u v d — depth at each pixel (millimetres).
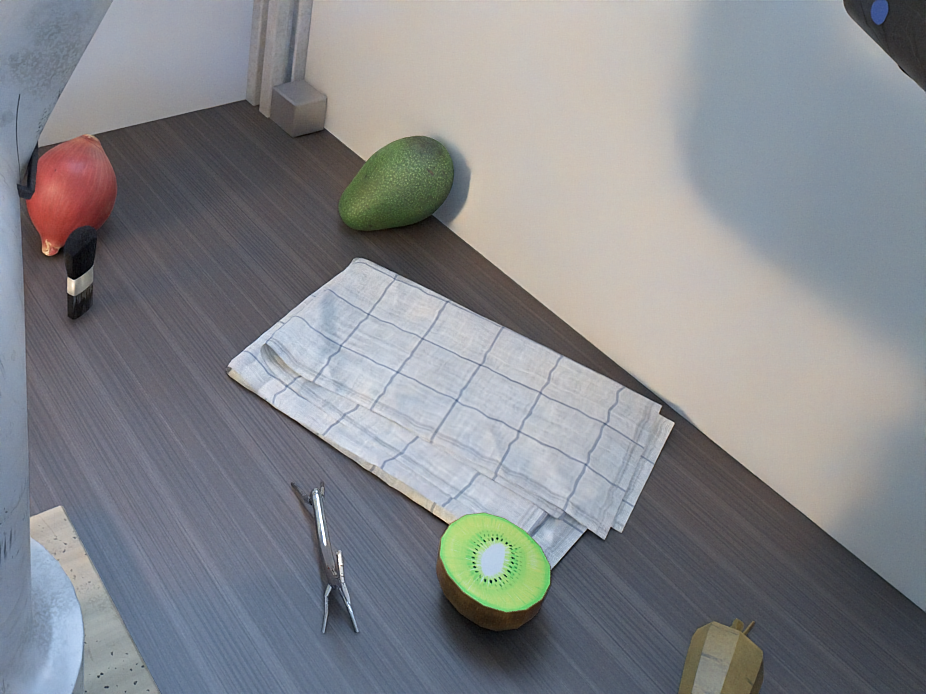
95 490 624
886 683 535
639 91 677
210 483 632
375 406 681
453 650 543
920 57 364
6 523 388
